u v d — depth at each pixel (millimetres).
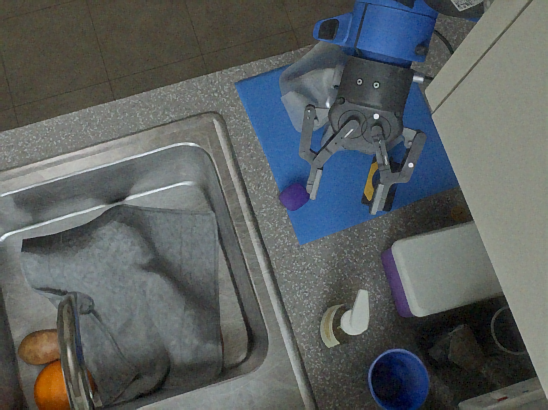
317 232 1019
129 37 2098
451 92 458
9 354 1121
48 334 1095
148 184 1180
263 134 1058
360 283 1001
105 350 1127
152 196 1207
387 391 951
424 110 1070
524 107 369
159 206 1202
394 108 699
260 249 1008
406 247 913
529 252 410
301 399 956
